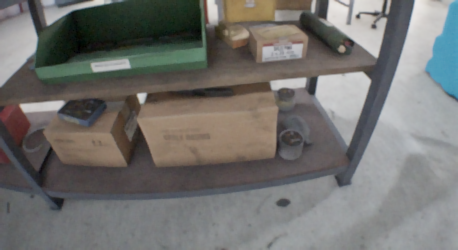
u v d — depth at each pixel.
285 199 0.715
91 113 0.607
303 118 0.856
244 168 0.670
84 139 0.577
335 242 0.577
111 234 0.572
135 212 0.651
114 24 0.644
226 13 1.963
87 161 0.627
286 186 0.759
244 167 0.673
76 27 0.619
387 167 0.796
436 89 1.231
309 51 0.597
